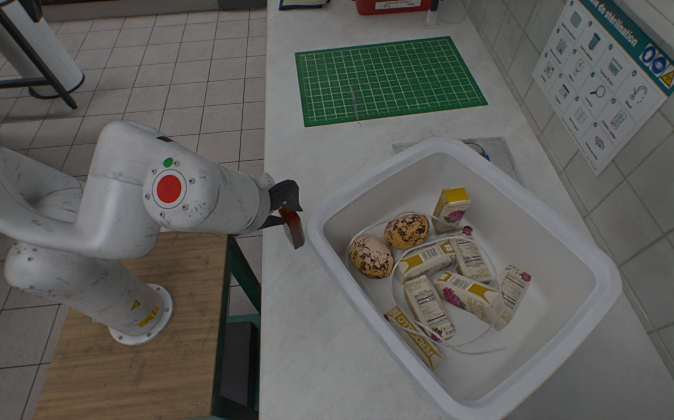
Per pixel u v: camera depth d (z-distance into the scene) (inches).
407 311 23.50
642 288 22.66
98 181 13.34
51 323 59.71
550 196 28.45
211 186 12.76
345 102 35.00
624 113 22.64
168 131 84.16
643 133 21.54
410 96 35.26
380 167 23.00
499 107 34.25
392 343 17.07
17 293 62.78
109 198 13.29
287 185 19.01
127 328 26.31
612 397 20.64
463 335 22.57
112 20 111.91
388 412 20.49
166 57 100.43
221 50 101.68
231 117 86.30
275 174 30.34
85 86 94.14
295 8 44.72
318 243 20.12
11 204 12.91
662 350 21.67
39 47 82.97
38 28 81.63
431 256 23.65
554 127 29.60
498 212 23.66
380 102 34.88
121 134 13.39
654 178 21.11
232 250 34.52
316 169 30.54
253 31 106.66
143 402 25.65
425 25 41.83
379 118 33.80
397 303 22.98
